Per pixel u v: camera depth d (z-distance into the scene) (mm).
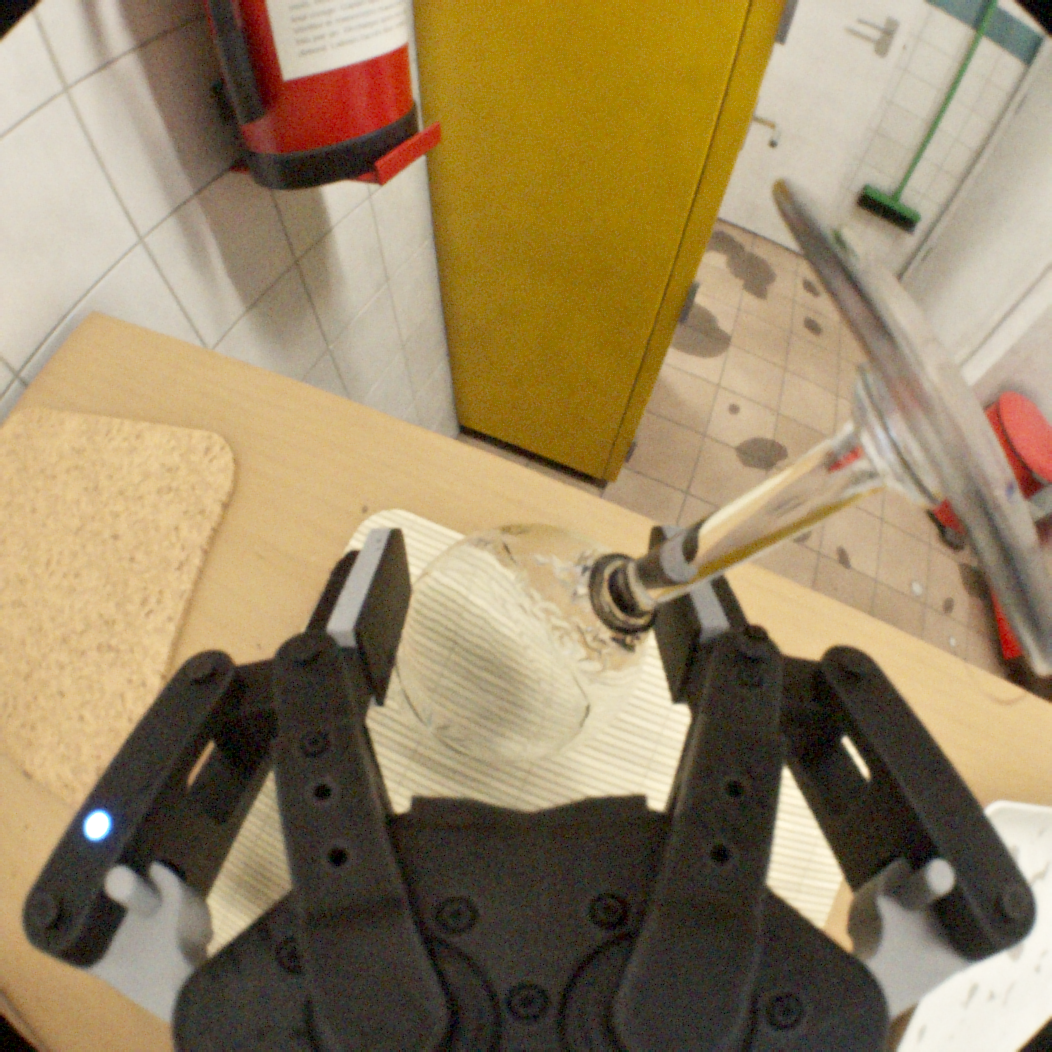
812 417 1373
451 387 1107
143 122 230
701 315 1517
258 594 193
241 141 328
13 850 129
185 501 204
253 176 310
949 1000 115
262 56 205
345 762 56
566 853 52
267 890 143
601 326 777
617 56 389
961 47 760
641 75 400
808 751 77
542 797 165
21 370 240
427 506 212
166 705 66
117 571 188
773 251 1722
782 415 1369
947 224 1319
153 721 62
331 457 220
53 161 183
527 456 1268
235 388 235
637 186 534
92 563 188
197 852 58
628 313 729
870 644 193
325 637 81
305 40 203
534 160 553
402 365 847
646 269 643
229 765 77
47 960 108
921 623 1121
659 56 372
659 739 174
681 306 676
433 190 651
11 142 144
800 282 1650
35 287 222
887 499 1273
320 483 214
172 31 196
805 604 200
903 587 1162
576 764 170
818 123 1224
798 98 1182
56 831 139
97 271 268
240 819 71
